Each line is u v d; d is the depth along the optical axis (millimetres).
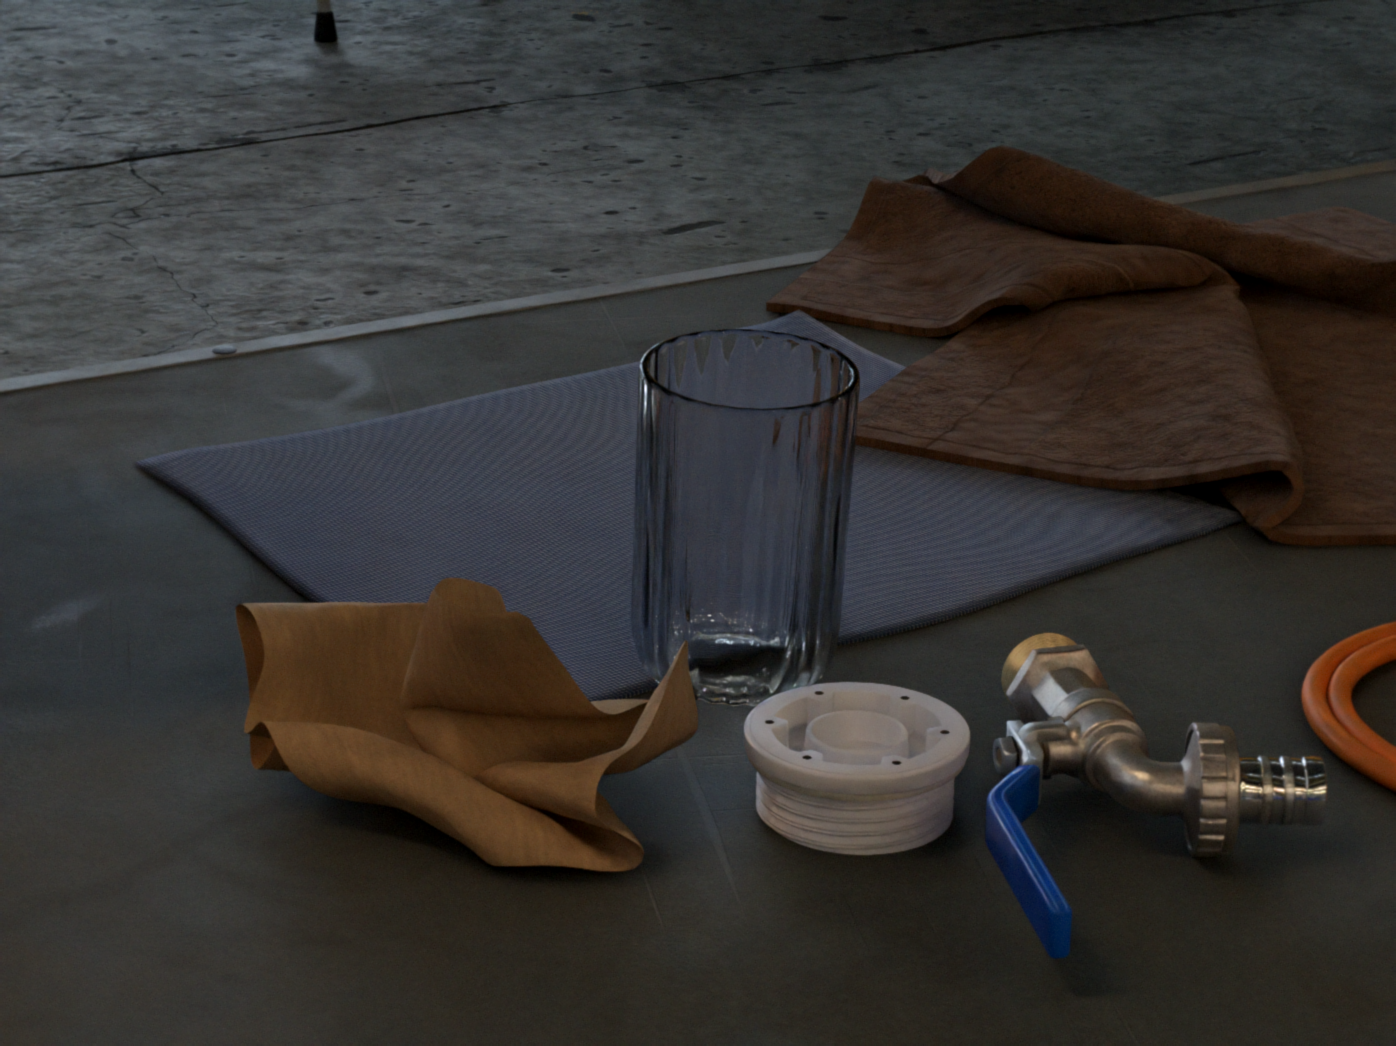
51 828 931
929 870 914
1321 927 886
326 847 922
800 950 871
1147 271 1338
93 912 886
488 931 879
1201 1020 840
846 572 1108
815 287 1385
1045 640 981
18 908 888
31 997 844
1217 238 1358
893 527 1146
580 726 961
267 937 875
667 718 931
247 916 885
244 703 1009
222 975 856
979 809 948
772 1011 842
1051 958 869
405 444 1215
